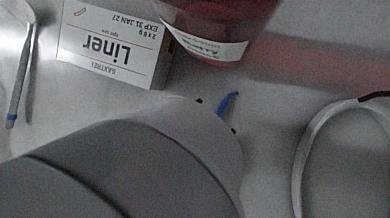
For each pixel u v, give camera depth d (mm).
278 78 155
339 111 134
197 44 92
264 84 158
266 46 153
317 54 147
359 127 142
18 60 199
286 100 156
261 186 170
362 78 144
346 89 147
